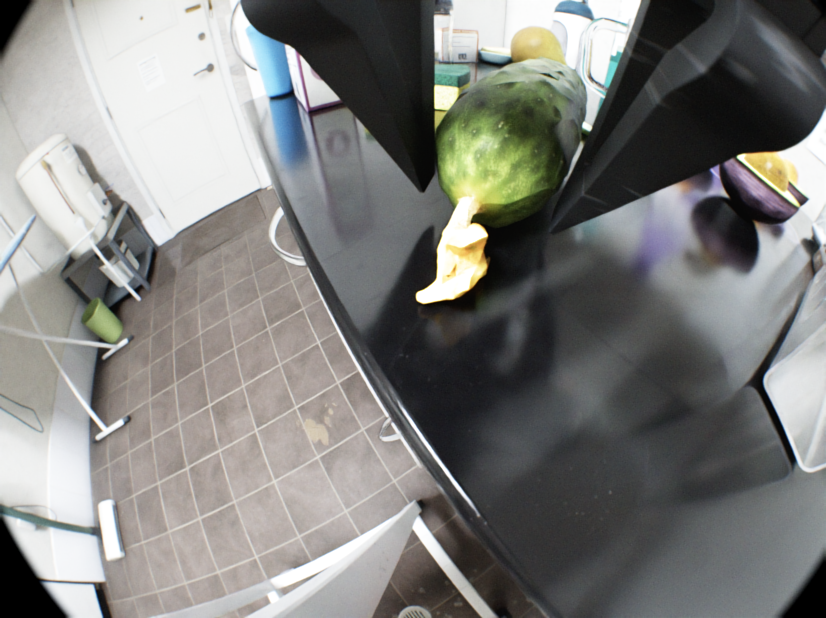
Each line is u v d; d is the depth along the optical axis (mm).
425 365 62
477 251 64
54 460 347
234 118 1455
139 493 558
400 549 206
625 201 52
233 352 1020
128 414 759
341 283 78
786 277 76
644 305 71
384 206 103
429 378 60
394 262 83
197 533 536
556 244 88
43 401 416
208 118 1332
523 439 50
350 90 55
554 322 69
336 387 945
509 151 61
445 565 447
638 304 71
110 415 730
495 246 87
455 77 163
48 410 428
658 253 86
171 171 1349
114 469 579
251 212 1698
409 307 73
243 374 959
